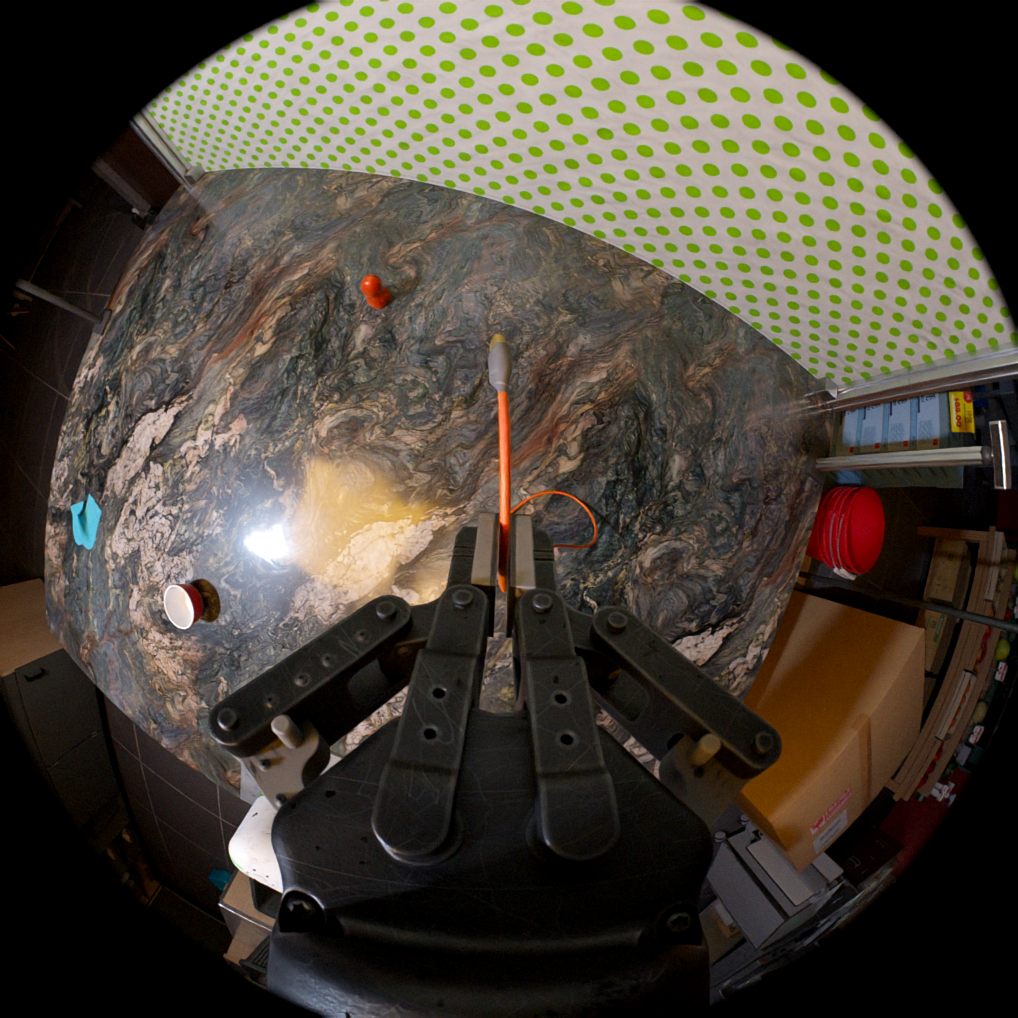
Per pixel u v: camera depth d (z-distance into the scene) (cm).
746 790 79.6
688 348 59.7
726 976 65.2
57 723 64.7
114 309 48.3
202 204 49.6
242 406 53.6
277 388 54.1
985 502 177.1
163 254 49.3
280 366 54.0
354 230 54.0
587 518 58.9
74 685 85.7
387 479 56.2
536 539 12.9
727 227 41.0
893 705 66.9
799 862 67.8
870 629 89.3
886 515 150.3
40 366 100.8
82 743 81.3
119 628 51.4
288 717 6.5
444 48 22.3
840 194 22.4
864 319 39.0
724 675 62.4
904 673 66.6
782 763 78.4
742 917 90.7
